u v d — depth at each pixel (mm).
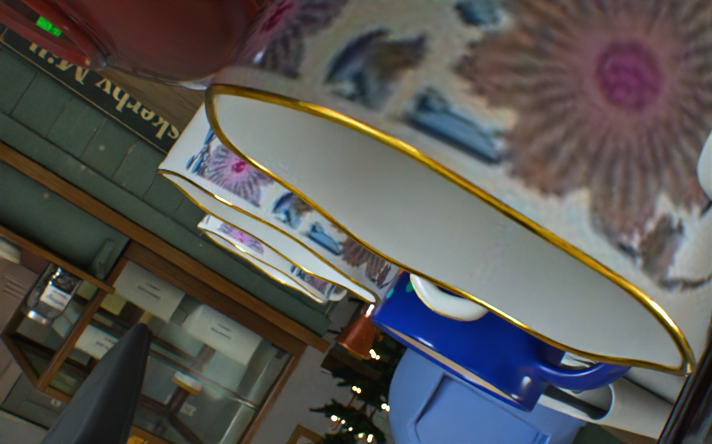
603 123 105
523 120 104
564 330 172
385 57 109
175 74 204
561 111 104
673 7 108
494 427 2079
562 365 644
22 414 3896
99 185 2186
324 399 5374
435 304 279
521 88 104
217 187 265
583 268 175
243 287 2441
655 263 110
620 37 106
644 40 107
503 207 102
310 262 343
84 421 132
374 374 4916
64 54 221
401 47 109
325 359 5305
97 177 2180
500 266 183
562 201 103
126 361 143
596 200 104
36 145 2093
